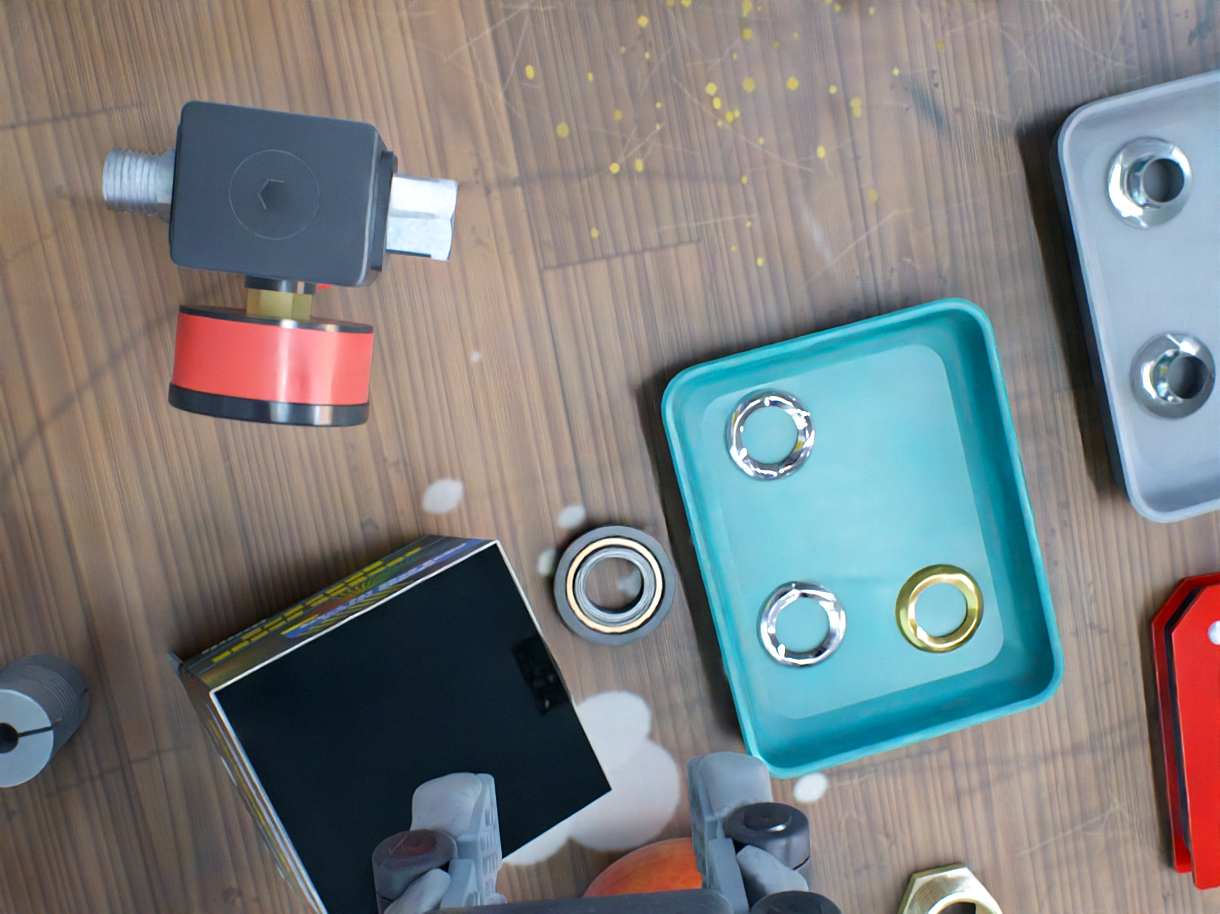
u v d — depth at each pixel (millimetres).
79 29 370
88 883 397
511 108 385
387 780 329
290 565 393
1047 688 405
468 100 384
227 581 392
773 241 398
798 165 396
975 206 403
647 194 392
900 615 410
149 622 390
